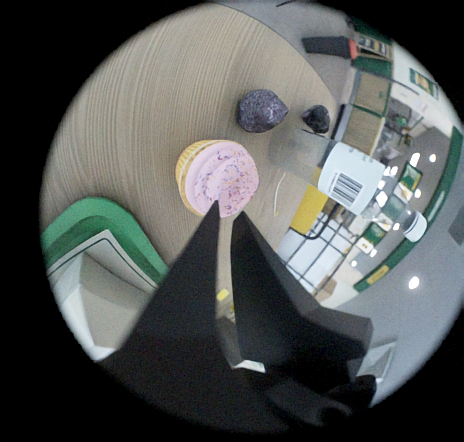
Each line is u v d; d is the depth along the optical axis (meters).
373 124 1.370
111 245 0.061
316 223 1.294
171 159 0.079
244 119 0.085
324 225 0.589
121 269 0.076
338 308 2.804
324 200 0.553
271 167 0.176
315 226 1.254
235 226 0.070
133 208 0.072
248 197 0.093
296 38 0.363
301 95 0.121
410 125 1.831
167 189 0.090
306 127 0.173
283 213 0.314
